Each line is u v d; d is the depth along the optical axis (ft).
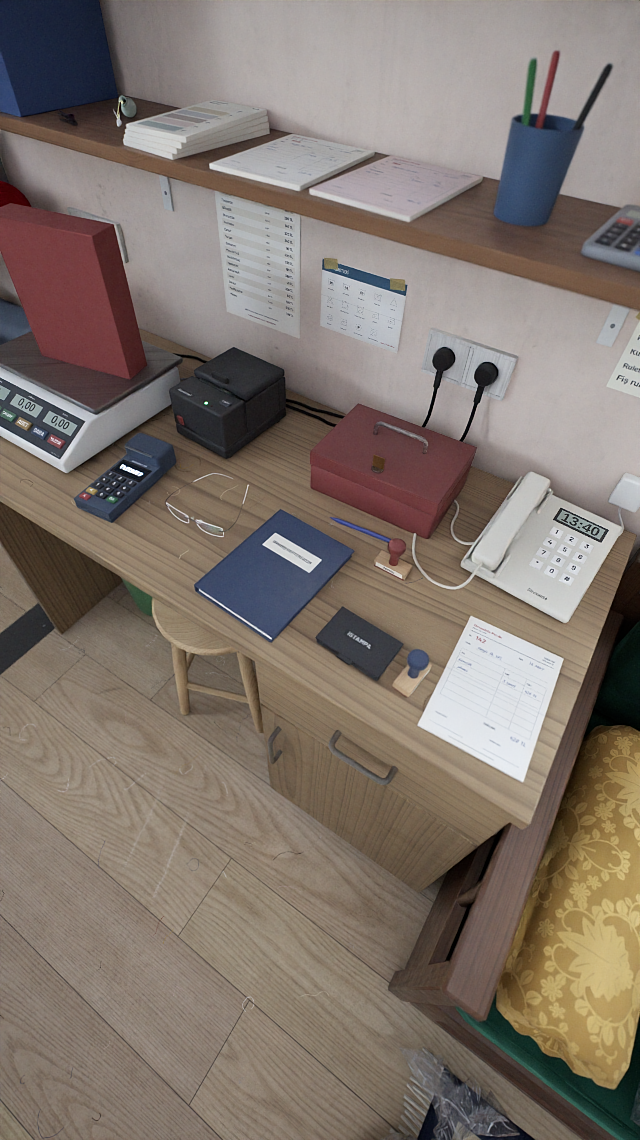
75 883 4.064
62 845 4.223
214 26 2.700
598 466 3.092
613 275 1.821
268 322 3.738
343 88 2.563
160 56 2.950
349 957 3.844
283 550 2.890
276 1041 3.543
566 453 3.149
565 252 1.933
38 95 2.814
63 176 3.918
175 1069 3.438
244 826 4.365
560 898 2.476
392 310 3.163
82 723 4.854
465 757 2.276
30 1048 3.472
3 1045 3.476
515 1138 3.292
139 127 2.430
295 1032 3.575
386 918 4.003
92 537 2.974
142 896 4.028
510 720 2.379
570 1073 2.447
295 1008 3.653
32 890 4.024
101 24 2.912
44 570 4.838
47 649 5.316
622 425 2.867
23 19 2.616
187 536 3.008
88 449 3.283
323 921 3.975
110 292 2.965
